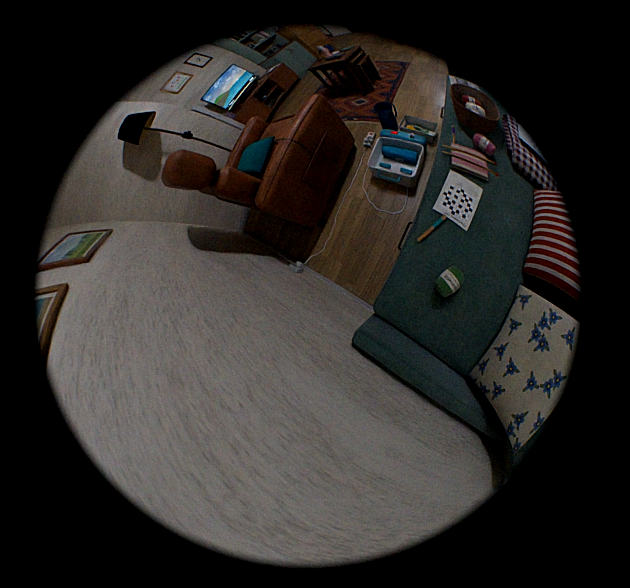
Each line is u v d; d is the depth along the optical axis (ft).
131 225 2.132
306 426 0.740
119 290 0.821
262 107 3.565
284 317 1.718
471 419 0.741
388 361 1.342
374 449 0.661
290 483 0.400
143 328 0.753
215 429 0.527
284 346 1.317
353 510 0.266
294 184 2.345
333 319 2.126
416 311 1.624
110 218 1.721
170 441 0.340
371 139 2.508
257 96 3.496
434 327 1.499
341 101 2.618
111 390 0.296
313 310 2.138
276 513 0.226
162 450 0.275
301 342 1.453
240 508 0.202
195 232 3.397
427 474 0.421
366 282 3.309
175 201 3.215
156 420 0.380
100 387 0.244
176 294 1.244
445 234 1.309
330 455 0.595
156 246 1.860
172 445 0.330
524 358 0.428
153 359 0.641
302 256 4.217
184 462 0.292
